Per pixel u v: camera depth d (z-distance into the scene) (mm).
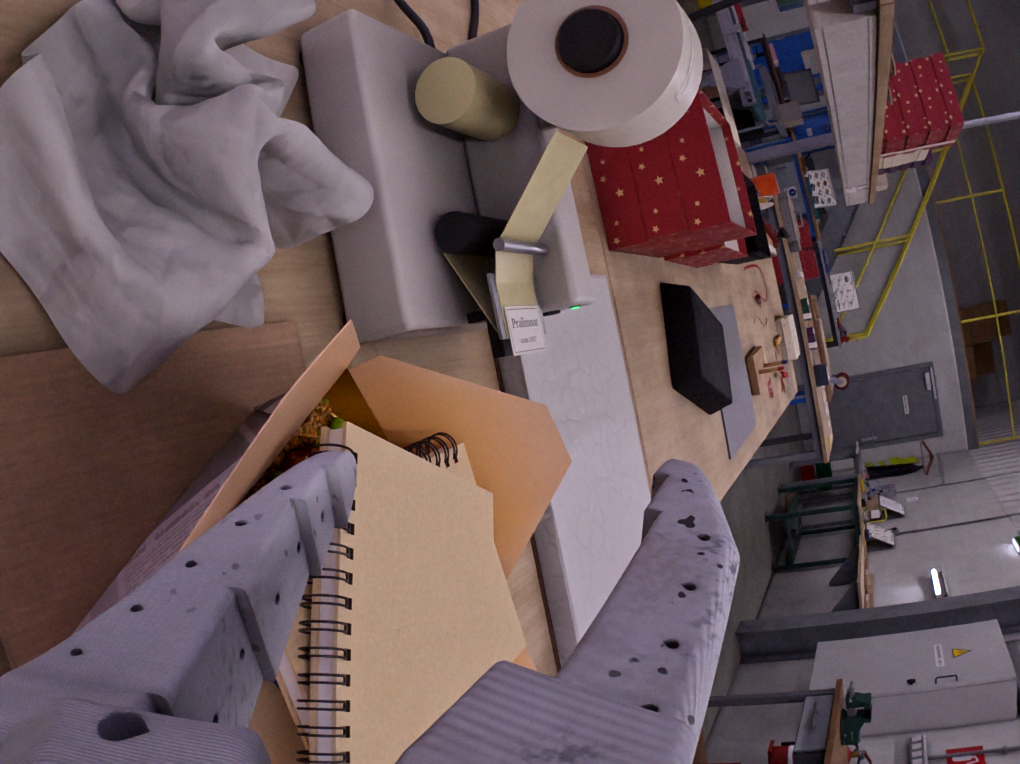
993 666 3467
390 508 276
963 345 9474
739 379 1595
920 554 6252
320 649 237
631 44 407
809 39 9887
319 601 244
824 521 8150
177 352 334
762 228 1605
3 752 52
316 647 226
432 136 489
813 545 7402
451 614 297
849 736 2812
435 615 286
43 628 246
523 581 602
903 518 7445
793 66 10052
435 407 361
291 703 237
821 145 2541
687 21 413
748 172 2593
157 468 313
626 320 957
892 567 6153
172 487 318
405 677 260
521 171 507
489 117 474
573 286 502
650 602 82
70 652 72
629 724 54
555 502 627
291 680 235
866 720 2759
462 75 448
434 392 357
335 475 113
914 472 9217
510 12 799
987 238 12066
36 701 61
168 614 80
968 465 8775
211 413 347
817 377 4203
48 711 53
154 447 313
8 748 52
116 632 76
